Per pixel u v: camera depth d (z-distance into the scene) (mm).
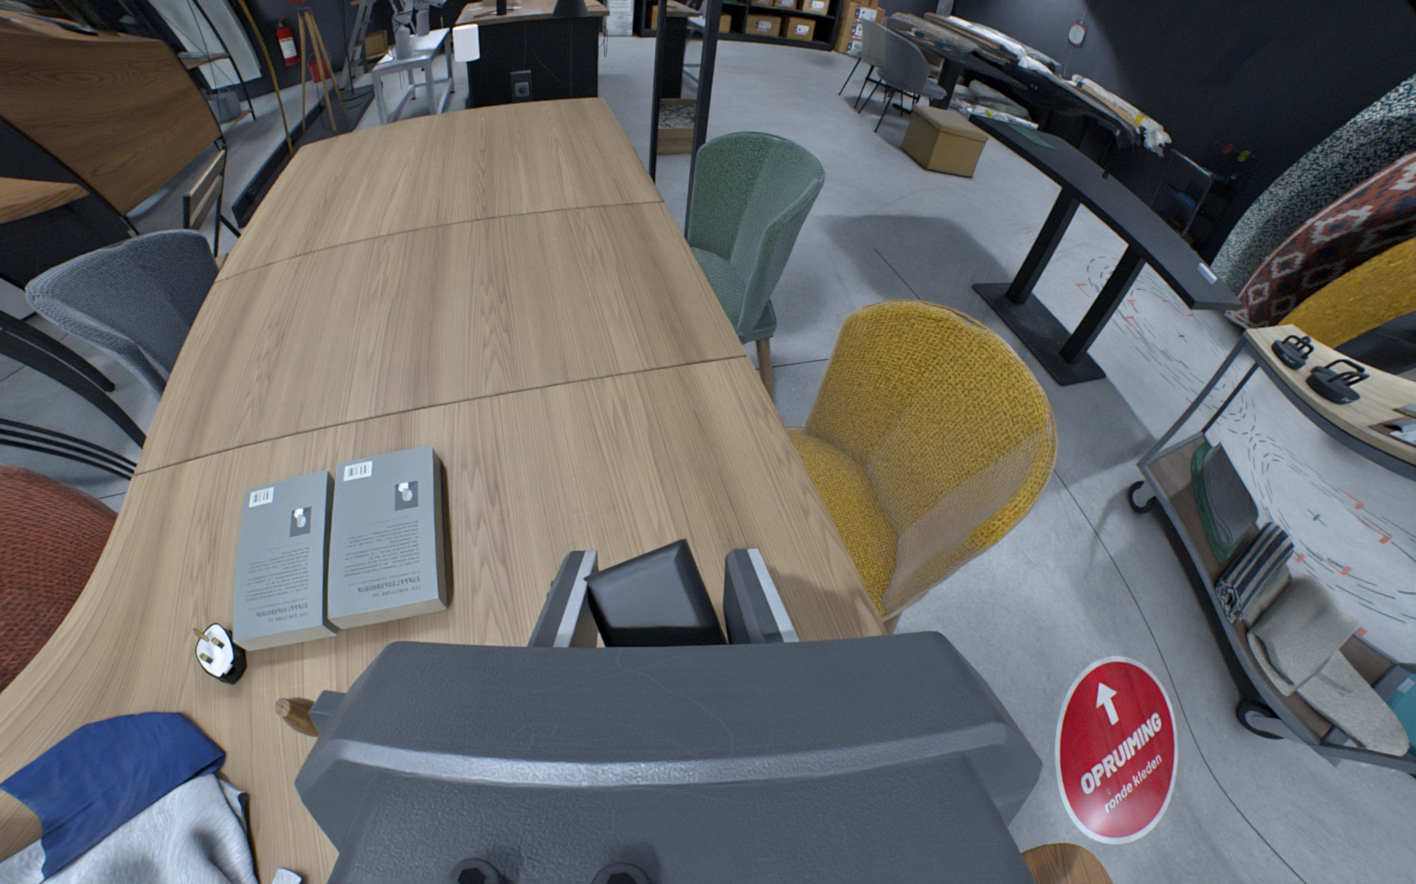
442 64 4119
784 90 4086
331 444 546
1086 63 4060
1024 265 2172
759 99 3798
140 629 363
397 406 592
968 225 2805
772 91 4011
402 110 3208
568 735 60
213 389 571
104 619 360
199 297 922
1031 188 3537
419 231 829
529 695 66
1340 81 2489
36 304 582
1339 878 890
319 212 862
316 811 56
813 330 1971
